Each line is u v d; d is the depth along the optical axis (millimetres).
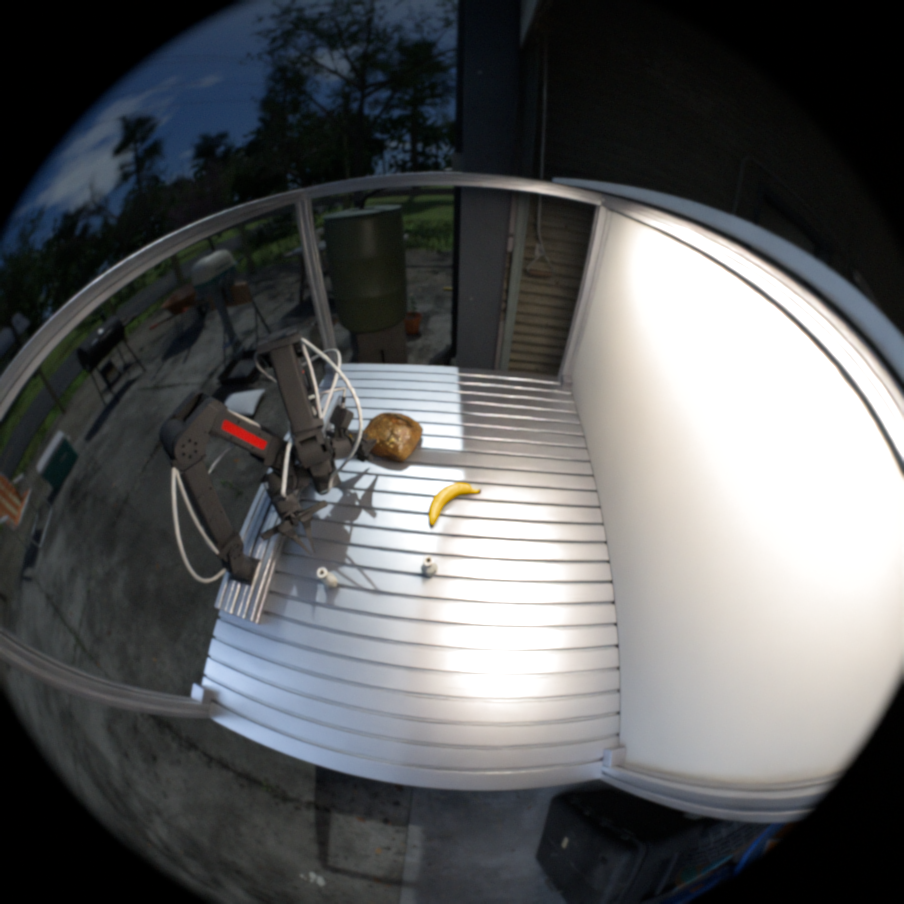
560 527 761
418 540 739
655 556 503
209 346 3073
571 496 821
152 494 1687
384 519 773
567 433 973
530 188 632
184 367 2806
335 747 423
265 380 2504
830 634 98
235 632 556
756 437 276
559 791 773
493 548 727
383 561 702
